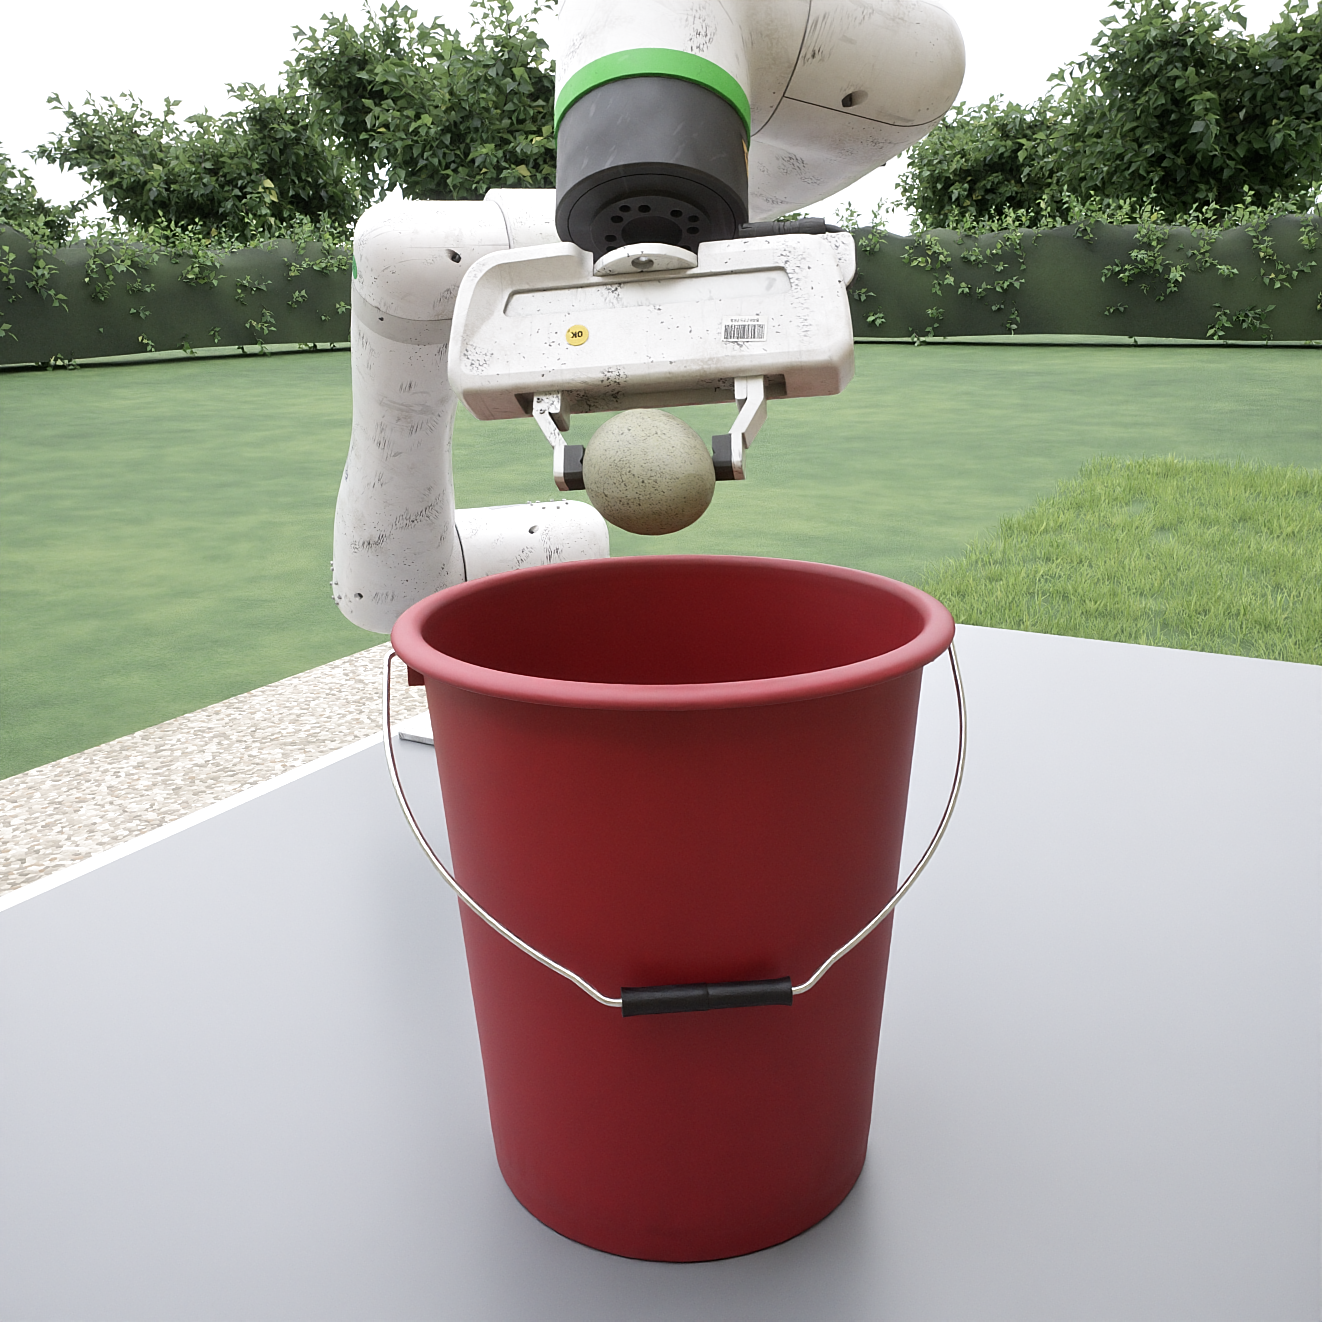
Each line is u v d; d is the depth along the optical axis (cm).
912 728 65.2
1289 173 3935.6
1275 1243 67.8
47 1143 77.8
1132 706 153.1
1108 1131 77.0
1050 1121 78.0
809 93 69.3
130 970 97.6
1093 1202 71.1
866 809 62.1
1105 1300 64.3
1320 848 114.3
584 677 81.9
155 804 338.3
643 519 58.3
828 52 68.2
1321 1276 65.5
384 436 117.0
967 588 566.2
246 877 112.8
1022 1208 70.7
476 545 136.4
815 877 61.1
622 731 56.6
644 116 61.5
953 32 70.6
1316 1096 79.9
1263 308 1822.3
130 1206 72.3
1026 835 118.2
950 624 65.1
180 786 350.4
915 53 69.7
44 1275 67.3
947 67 70.5
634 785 57.5
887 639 73.6
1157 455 864.6
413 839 119.9
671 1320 63.6
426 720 149.9
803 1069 65.0
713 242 62.7
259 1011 91.7
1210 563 599.4
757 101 69.4
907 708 63.4
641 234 66.6
